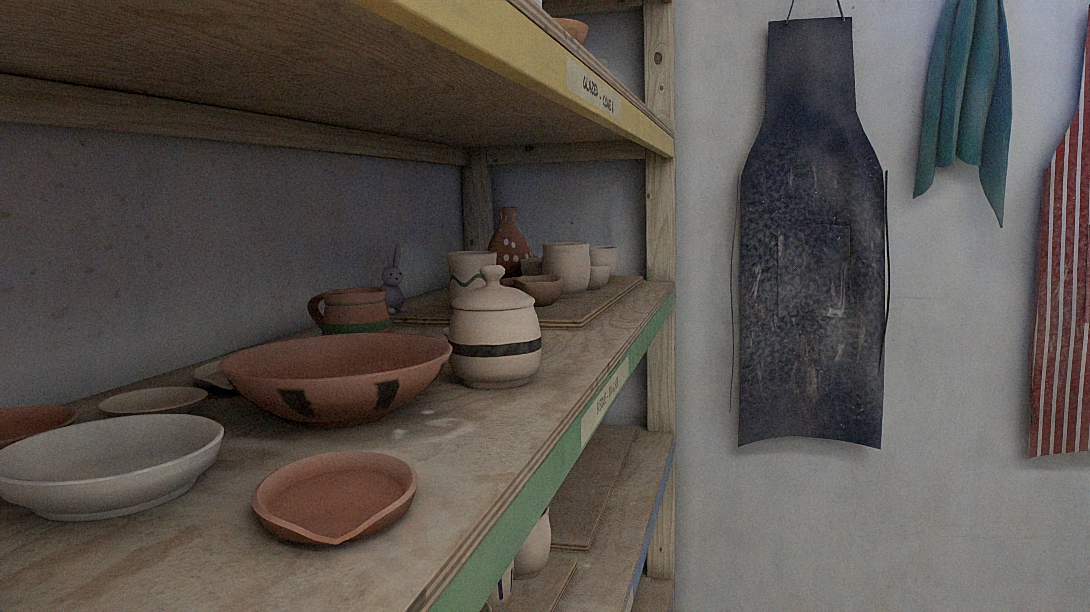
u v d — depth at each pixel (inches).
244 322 38.50
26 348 26.21
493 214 69.71
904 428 62.60
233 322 37.64
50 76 25.44
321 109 37.75
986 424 60.76
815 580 66.55
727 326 65.42
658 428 66.30
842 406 61.58
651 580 67.89
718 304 65.35
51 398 27.26
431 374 24.06
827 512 65.39
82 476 19.03
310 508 16.90
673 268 63.89
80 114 27.27
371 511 16.62
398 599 13.36
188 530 16.37
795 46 59.27
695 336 66.30
